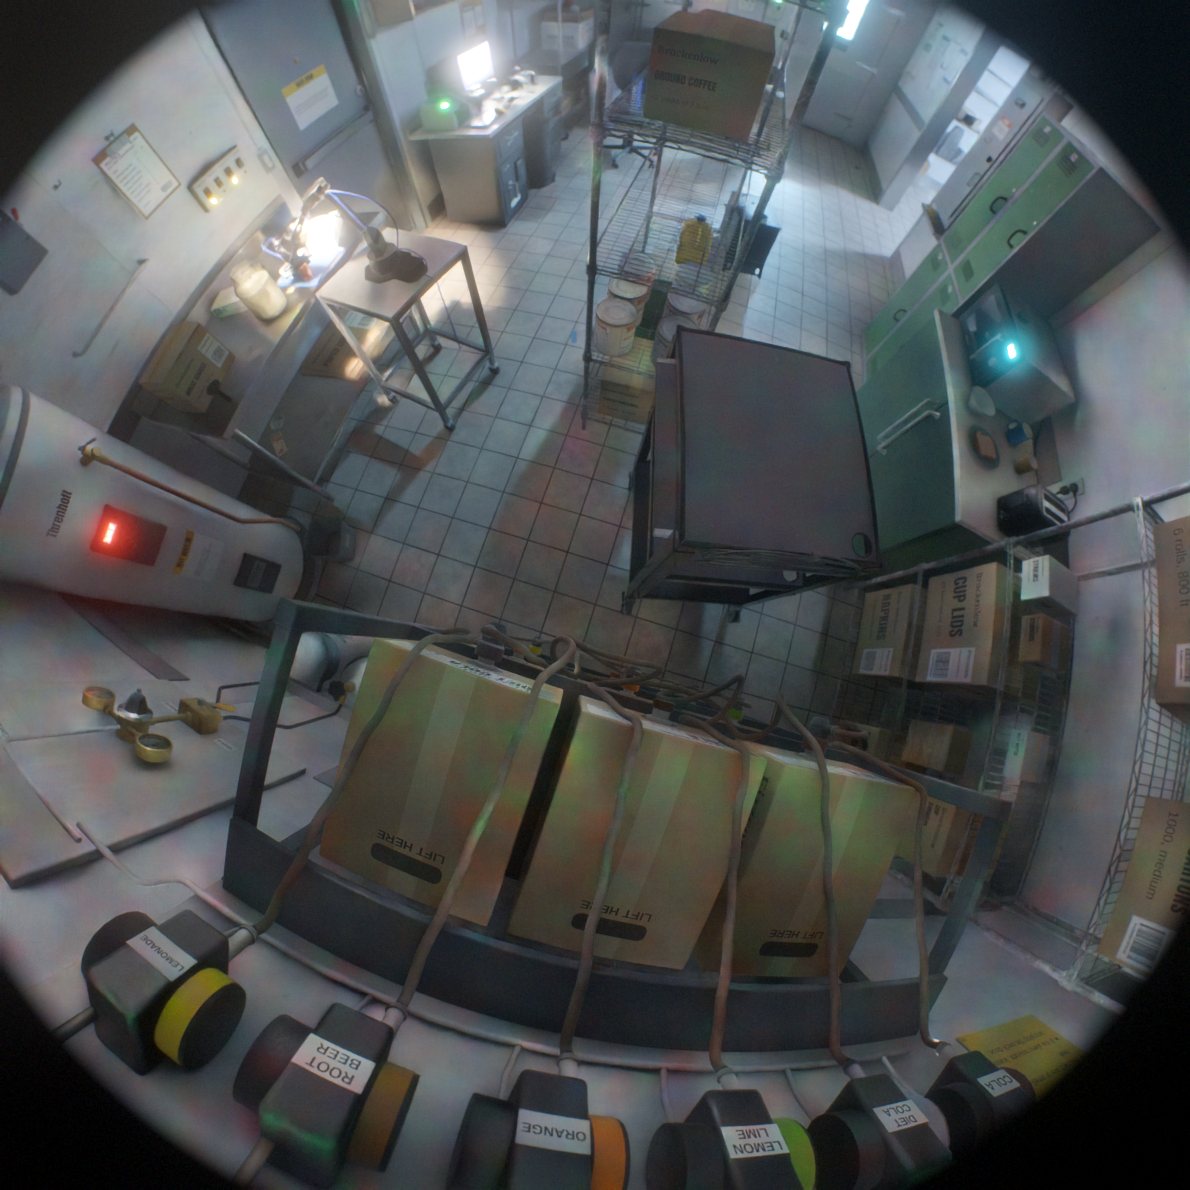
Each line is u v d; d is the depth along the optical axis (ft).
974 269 3.676
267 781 2.210
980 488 3.620
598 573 6.380
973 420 3.796
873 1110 0.477
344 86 3.744
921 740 3.752
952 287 4.230
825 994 1.033
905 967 1.729
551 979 1.068
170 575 3.458
